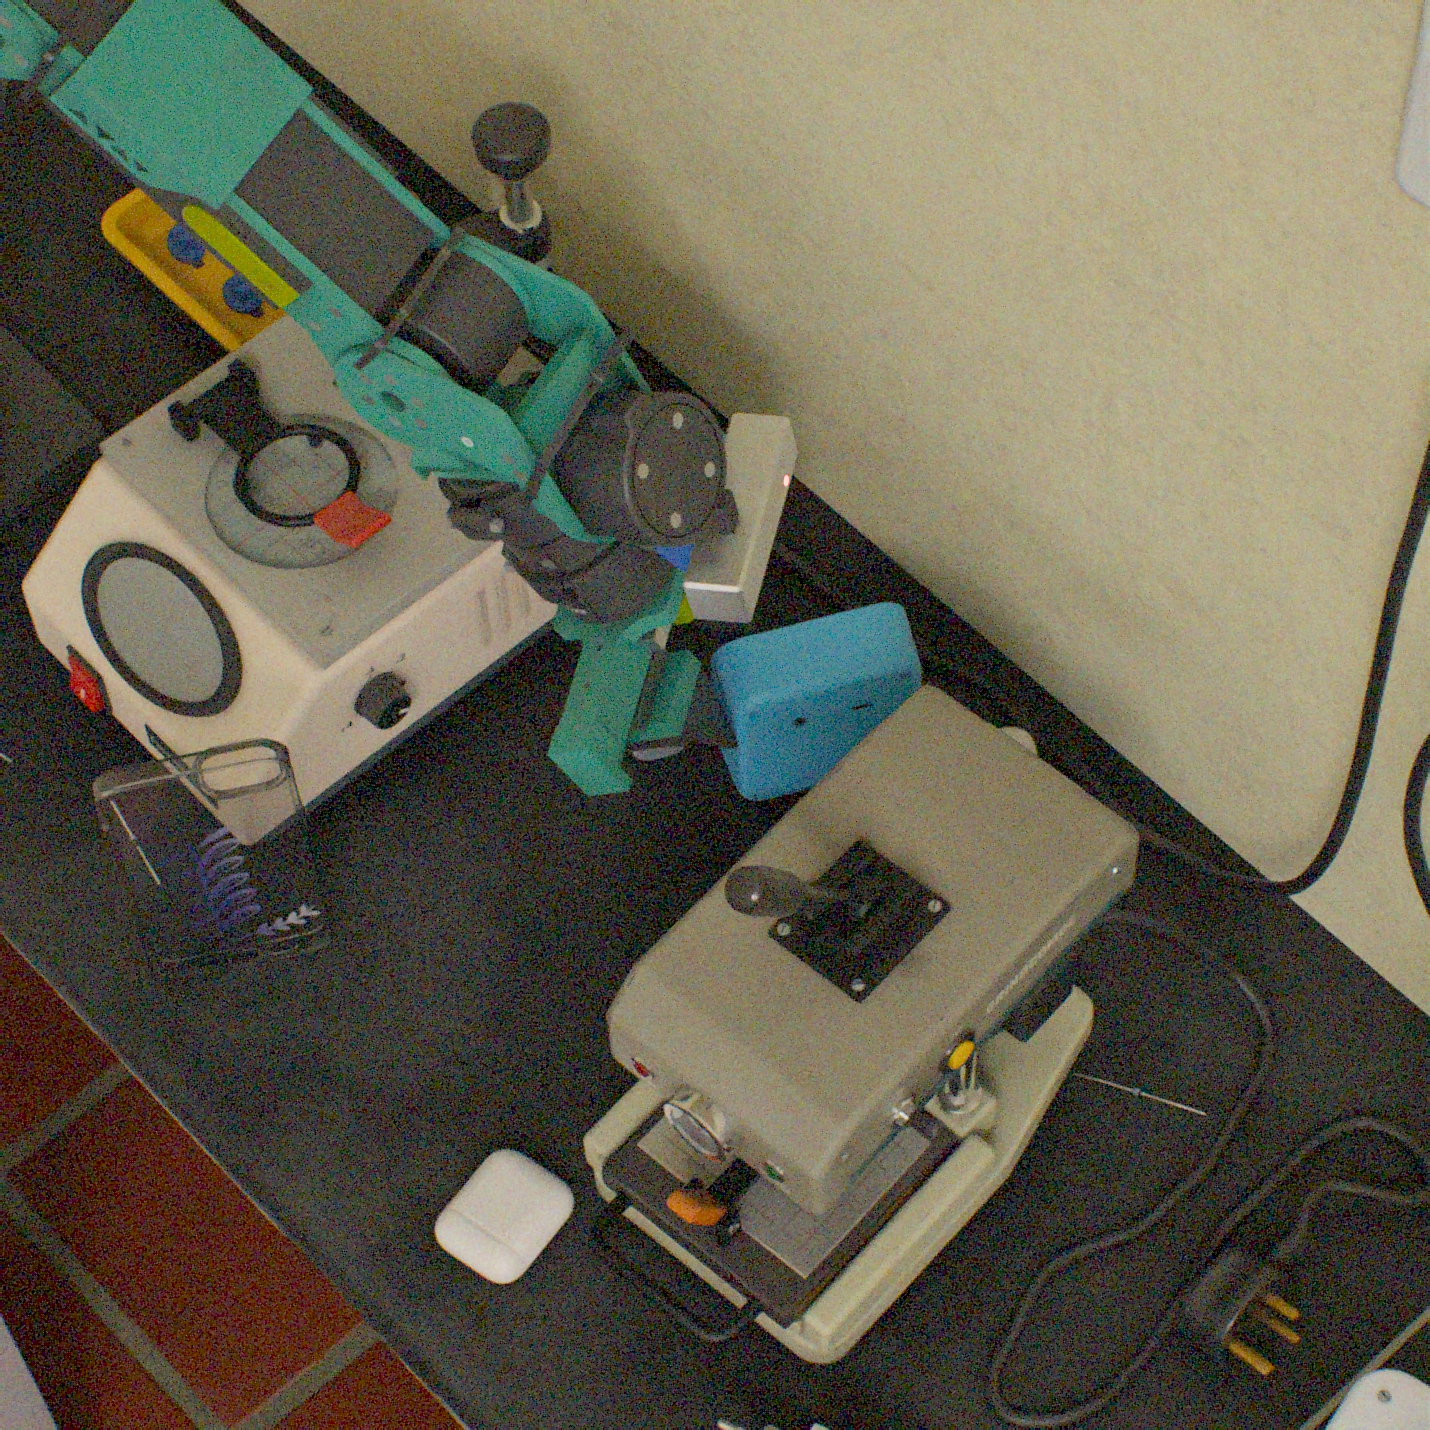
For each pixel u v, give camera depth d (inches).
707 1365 59.74
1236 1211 60.62
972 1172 59.16
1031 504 62.60
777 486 59.35
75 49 54.58
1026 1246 60.68
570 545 59.37
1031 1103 60.80
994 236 57.96
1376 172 48.95
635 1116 59.90
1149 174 53.33
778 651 63.02
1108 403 58.40
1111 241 55.30
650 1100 60.04
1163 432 57.60
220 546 63.30
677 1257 60.14
